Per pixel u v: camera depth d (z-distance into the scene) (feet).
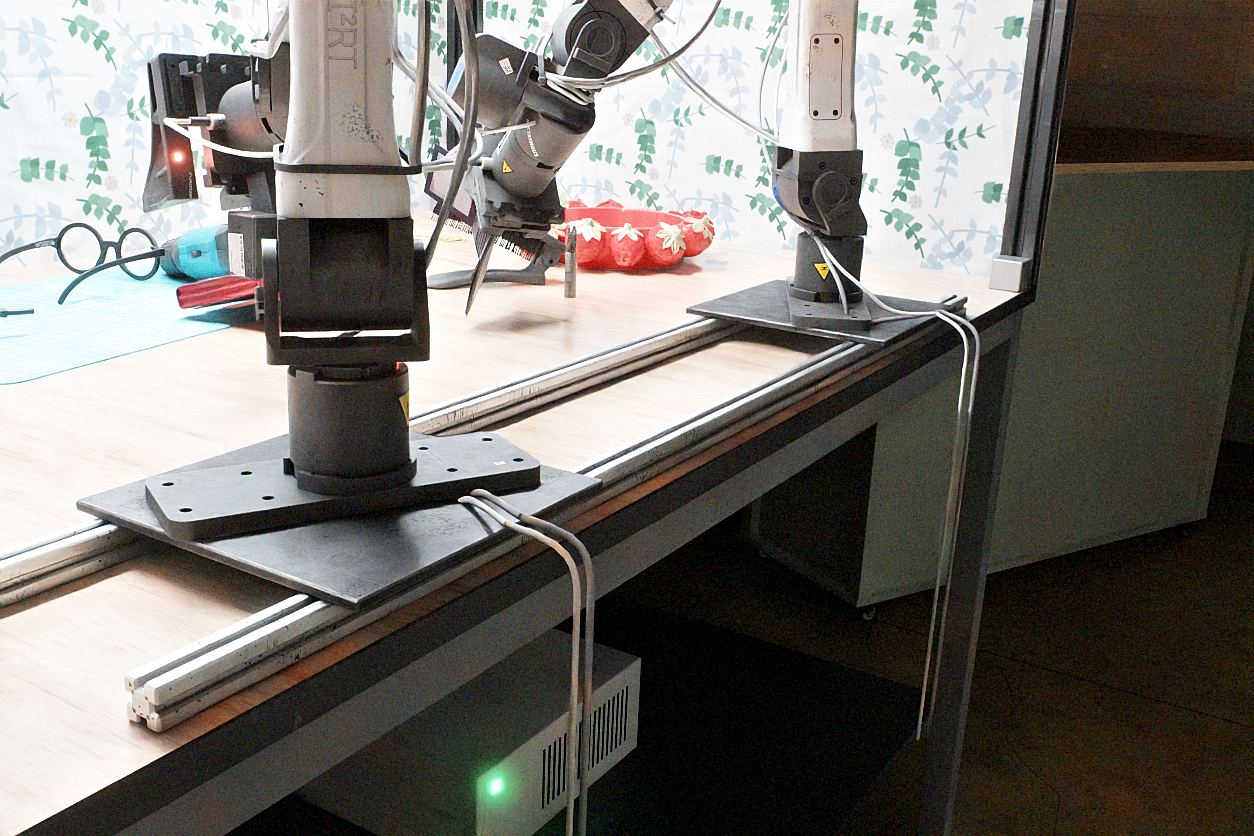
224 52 4.957
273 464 2.186
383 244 2.053
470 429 2.784
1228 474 11.114
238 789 1.684
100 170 4.584
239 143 2.856
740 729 5.198
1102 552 9.223
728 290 4.530
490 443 2.349
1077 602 8.354
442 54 6.059
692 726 5.205
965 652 5.306
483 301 4.161
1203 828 5.930
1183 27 11.495
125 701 1.631
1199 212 8.482
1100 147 7.394
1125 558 9.130
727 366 3.464
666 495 2.532
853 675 5.688
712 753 5.013
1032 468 8.290
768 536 8.545
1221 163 6.771
